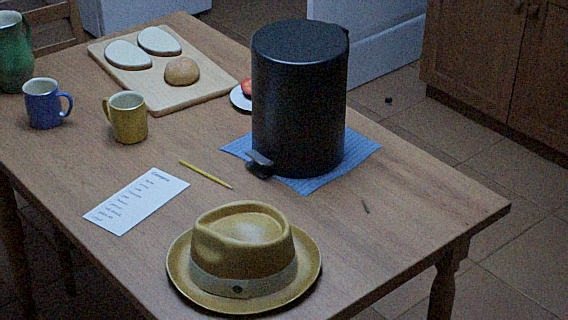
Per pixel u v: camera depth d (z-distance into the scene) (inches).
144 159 73.41
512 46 119.38
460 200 68.93
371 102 138.41
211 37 92.26
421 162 73.27
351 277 61.45
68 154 73.97
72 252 108.06
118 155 73.88
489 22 120.98
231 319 57.99
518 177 121.74
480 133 131.08
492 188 119.57
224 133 76.81
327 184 70.61
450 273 72.67
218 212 60.76
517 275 105.02
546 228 112.46
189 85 82.10
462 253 71.73
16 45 79.64
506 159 125.39
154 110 78.45
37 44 154.33
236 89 81.95
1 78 80.87
